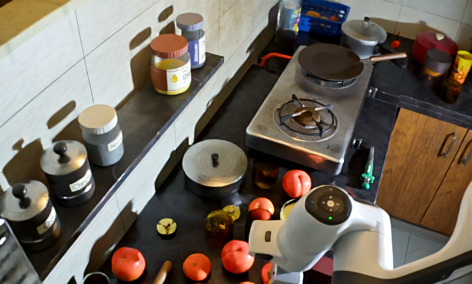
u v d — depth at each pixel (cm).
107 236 108.1
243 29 157.4
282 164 138.2
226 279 107.8
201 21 100.4
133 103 96.8
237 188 127.2
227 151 131.6
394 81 175.8
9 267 47.0
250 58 176.3
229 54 151.8
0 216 36.3
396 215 214.8
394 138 186.4
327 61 160.0
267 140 133.8
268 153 137.3
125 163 83.3
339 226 61.9
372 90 158.5
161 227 117.0
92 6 76.1
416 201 203.4
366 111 160.0
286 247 70.7
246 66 174.5
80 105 82.2
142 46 97.0
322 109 145.0
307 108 141.7
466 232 55.5
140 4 90.6
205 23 124.9
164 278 104.5
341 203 63.6
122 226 114.5
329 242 65.0
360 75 161.2
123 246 113.4
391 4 198.1
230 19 142.3
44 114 73.1
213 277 108.0
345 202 63.7
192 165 126.8
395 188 204.0
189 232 117.9
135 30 92.1
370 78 160.5
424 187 196.0
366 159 141.3
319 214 62.4
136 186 115.5
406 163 192.0
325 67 156.9
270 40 194.9
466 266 55.2
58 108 76.2
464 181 184.0
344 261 64.3
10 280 51.4
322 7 214.5
